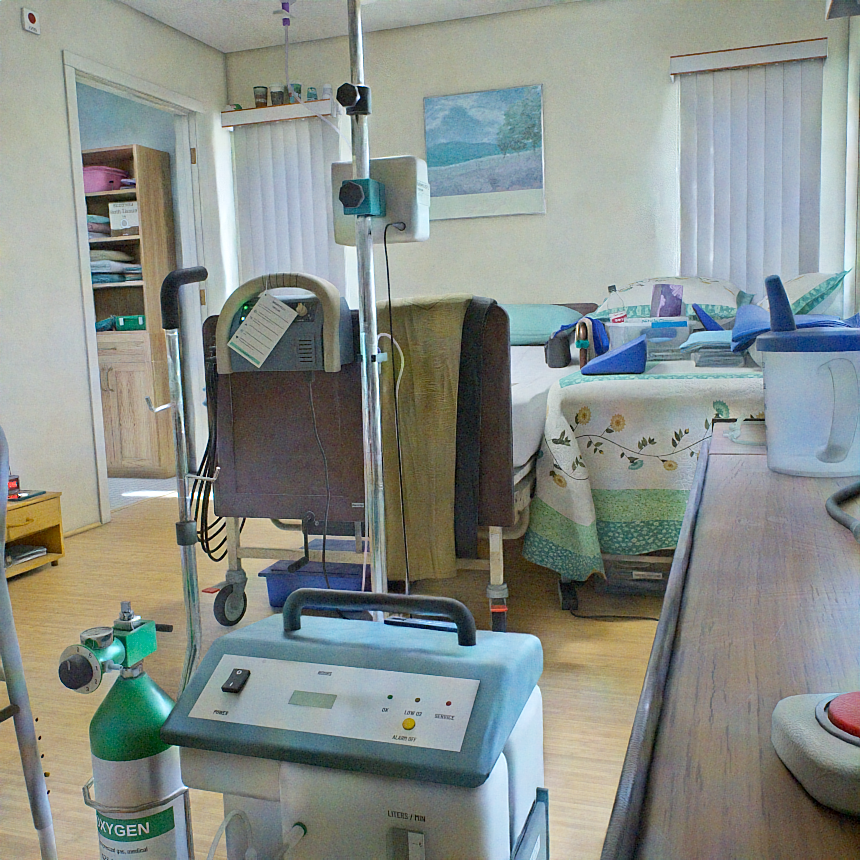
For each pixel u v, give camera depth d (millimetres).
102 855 1105
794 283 3683
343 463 2516
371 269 1307
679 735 241
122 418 5237
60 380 3855
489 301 2333
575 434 2694
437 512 2403
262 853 1029
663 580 2893
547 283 4652
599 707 2037
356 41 1267
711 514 496
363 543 3116
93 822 1636
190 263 4913
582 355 3598
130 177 5341
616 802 190
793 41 3982
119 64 4211
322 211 4907
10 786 1776
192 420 5453
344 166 1347
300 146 4897
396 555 2450
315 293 2375
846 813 200
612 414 2650
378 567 1357
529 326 4106
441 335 2358
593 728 1935
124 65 4246
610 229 4515
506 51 4569
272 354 2389
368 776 863
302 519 2576
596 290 4576
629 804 190
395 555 2450
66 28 3877
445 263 4815
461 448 2385
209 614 2785
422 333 2376
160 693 1116
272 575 2798
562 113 4519
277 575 2793
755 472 616
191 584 1224
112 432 5265
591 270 4571
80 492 3977
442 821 836
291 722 905
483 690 896
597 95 4454
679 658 294
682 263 4340
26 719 1236
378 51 4785
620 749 1839
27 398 3676
